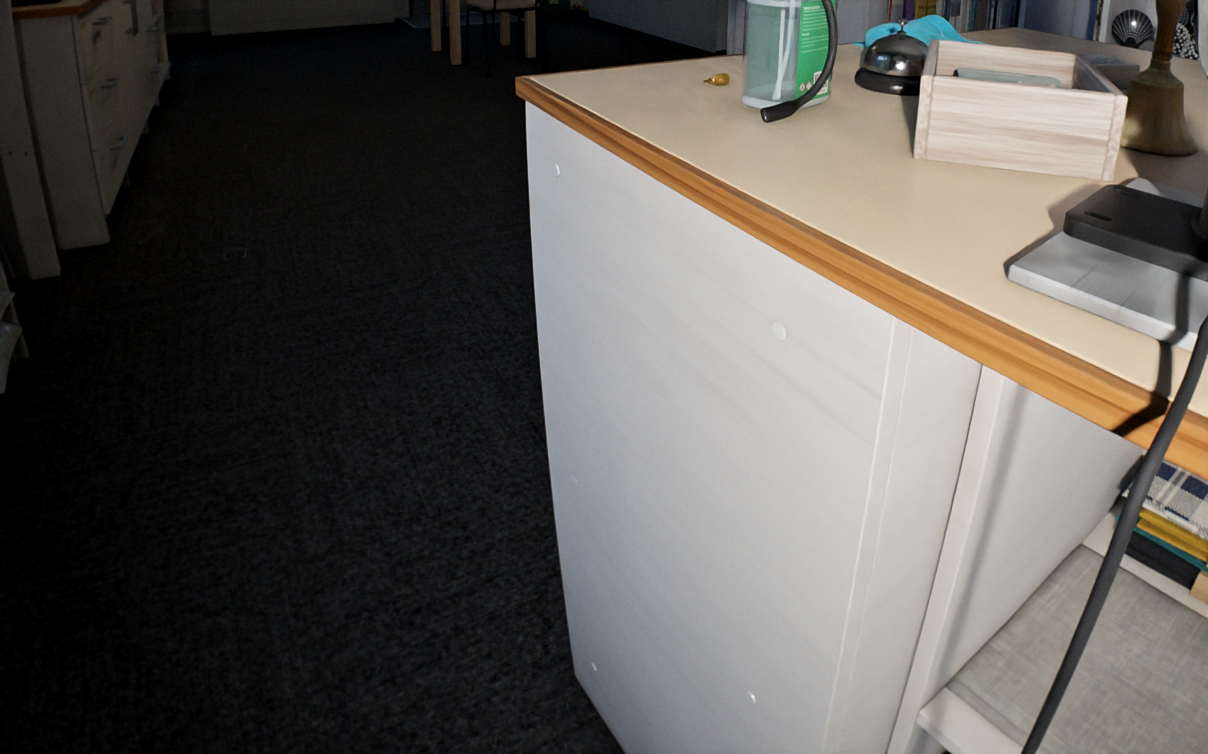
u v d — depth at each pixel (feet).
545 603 3.222
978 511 1.338
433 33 17.128
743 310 1.374
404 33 19.814
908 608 1.386
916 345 1.119
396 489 3.865
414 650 2.827
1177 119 1.714
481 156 10.001
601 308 1.917
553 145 2.055
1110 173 1.477
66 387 4.079
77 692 2.109
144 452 3.695
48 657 2.210
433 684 2.668
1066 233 1.137
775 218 1.248
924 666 1.453
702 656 1.728
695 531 1.651
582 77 2.248
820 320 1.195
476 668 2.791
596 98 1.998
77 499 3.177
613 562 2.147
